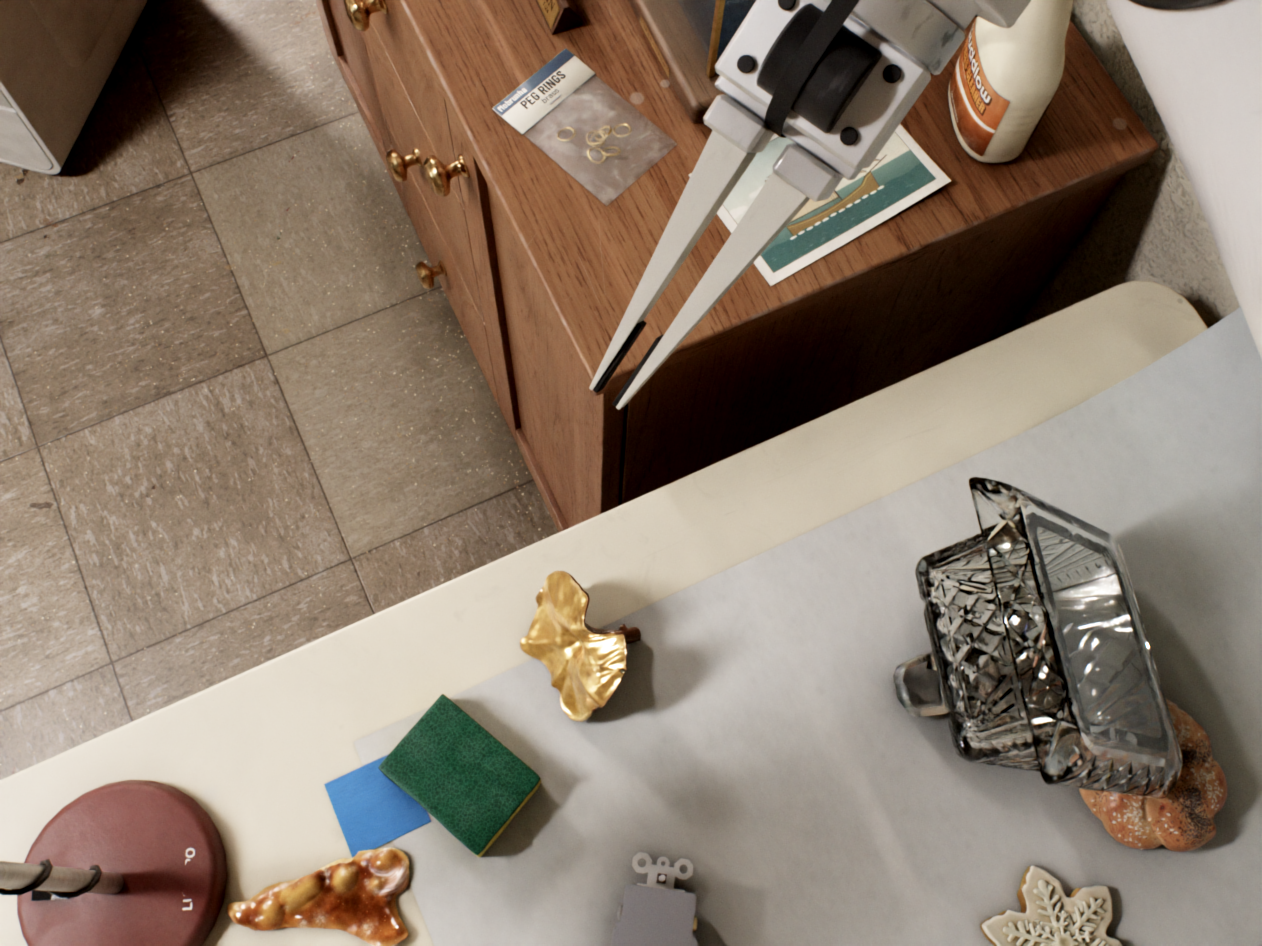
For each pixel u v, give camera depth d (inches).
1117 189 39.18
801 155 17.49
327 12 63.81
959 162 35.08
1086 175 35.12
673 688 31.70
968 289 40.54
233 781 30.55
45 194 69.07
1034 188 34.89
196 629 61.29
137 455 64.18
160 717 31.00
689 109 34.69
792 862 30.39
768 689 31.79
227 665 60.76
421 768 29.88
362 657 31.70
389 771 29.83
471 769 29.92
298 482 64.04
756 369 38.16
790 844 30.53
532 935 29.60
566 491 53.84
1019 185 34.90
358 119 71.50
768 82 16.84
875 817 30.83
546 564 32.71
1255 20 6.87
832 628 32.39
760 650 32.12
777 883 30.21
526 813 30.53
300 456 64.52
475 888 29.90
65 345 66.08
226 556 62.58
